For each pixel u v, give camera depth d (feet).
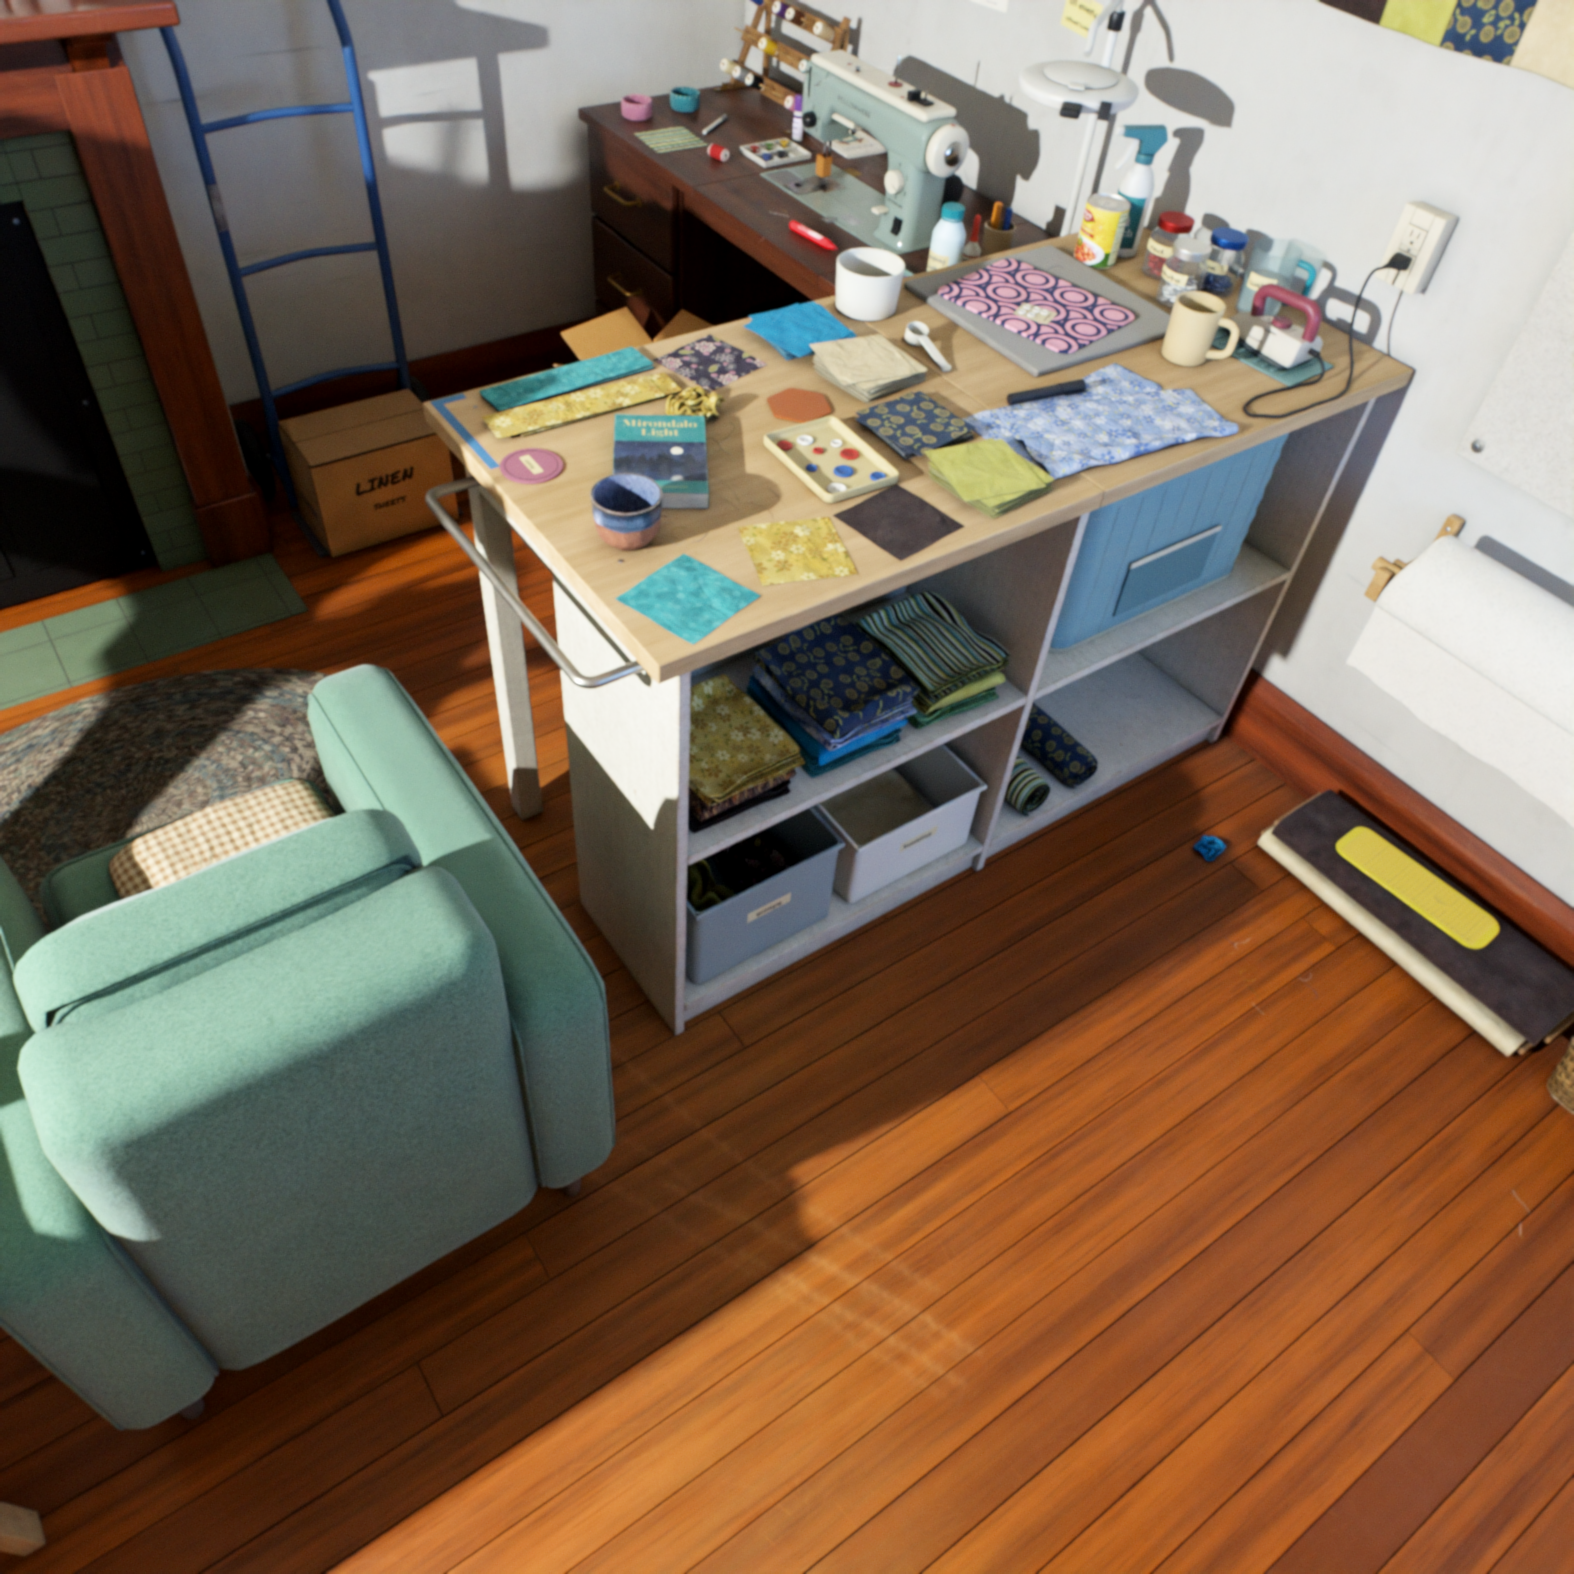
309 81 8.561
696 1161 6.223
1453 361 6.420
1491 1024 6.953
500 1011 4.379
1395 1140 6.568
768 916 6.584
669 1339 5.625
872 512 5.317
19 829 7.358
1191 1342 5.784
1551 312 5.850
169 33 7.313
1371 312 6.683
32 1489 5.056
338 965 3.958
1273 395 6.270
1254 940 7.427
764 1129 6.368
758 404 5.873
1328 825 7.654
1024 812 7.636
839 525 5.240
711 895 6.724
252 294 9.251
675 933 6.014
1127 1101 6.621
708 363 6.104
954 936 7.298
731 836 5.742
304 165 8.887
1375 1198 6.332
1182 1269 6.009
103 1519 5.000
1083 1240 6.075
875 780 7.642
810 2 9.388
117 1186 3.720
